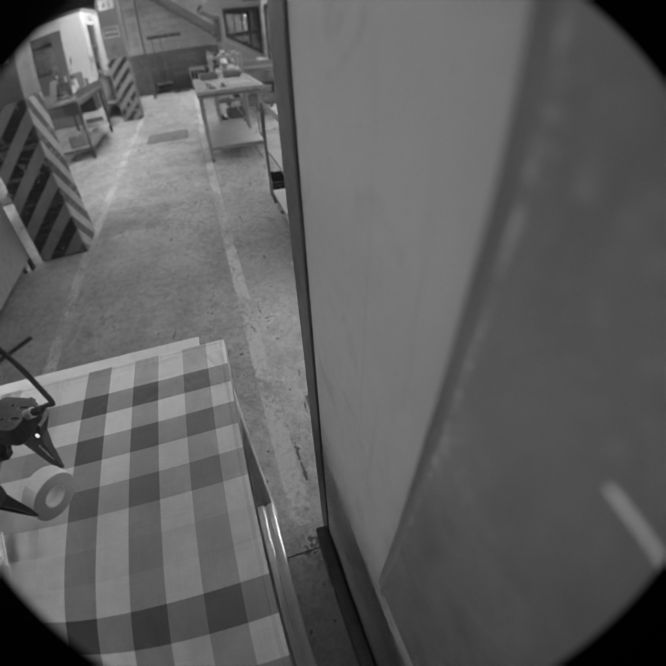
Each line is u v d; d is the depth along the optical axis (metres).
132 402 0.616
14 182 2.357
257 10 6.735
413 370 0.192
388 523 0.321
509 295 0.085
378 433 0.284
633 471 0.061
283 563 1.009
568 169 0.061
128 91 6.741
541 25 0.057
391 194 0.168
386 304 0.205
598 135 0.054
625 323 0.058
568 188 0.062
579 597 0.078
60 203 2.578
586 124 0.055
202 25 8.568
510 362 0.090
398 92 0.139
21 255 2.558
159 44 9.223
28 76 2.098
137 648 0.348
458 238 0.127
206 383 0.645
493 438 0.105
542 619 0.095
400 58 0.131
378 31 0.139
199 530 0.457
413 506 0.191
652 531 0.057
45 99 4.311
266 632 0.369
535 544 0.094
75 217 2.731
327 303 0.345
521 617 0.106
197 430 0.573
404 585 0.247
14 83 1.962
